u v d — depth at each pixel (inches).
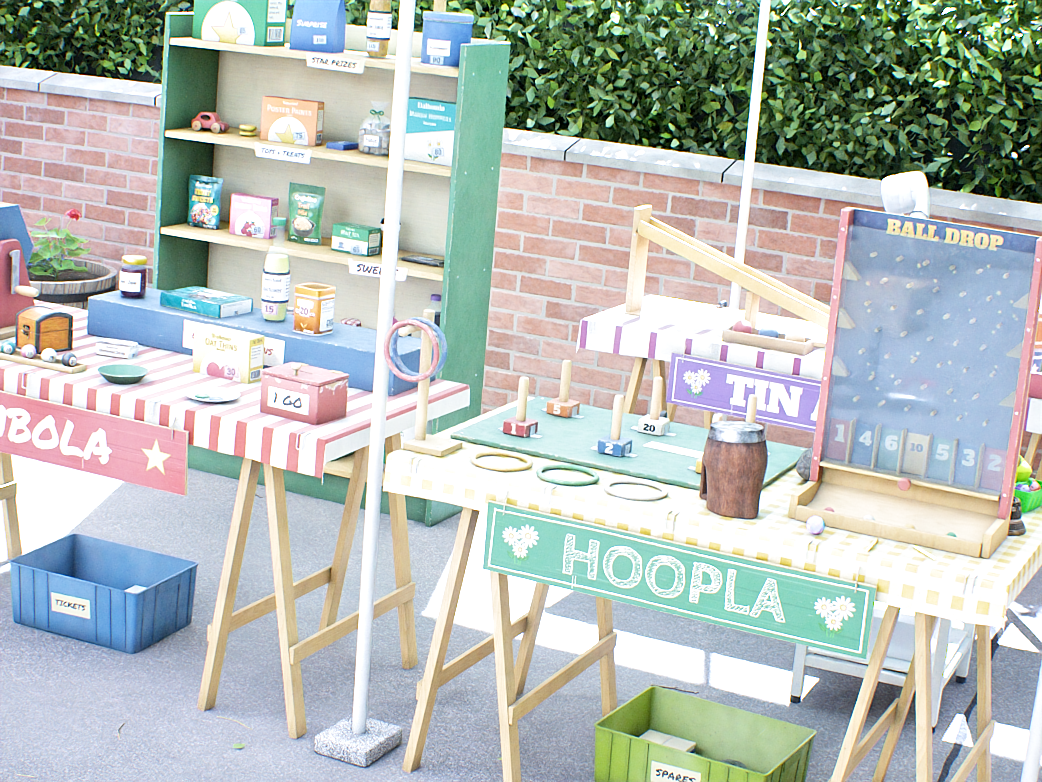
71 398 177.26
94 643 193.06
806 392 214.88
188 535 229.06
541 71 302.31
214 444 170.85
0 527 225.54
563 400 178.94
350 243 241.46
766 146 277.06
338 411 172.86
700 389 220.33
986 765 169.78
